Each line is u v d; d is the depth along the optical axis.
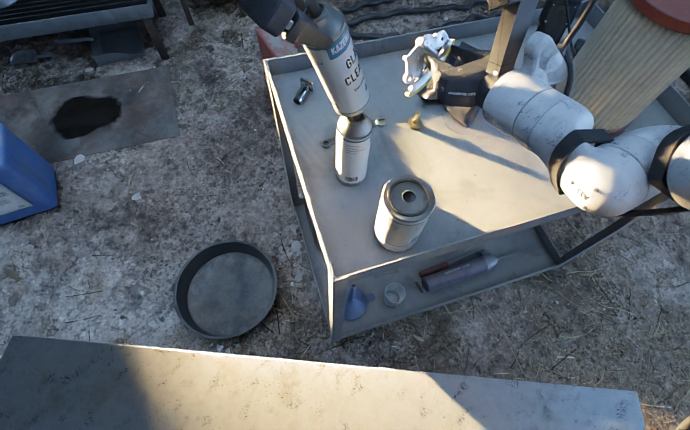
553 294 1.547
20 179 1.417
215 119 1.874
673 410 1.370
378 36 2.160
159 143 1.794
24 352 0.611
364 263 0.712
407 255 0.724
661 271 1.615
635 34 0.683
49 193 1.563
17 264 1.501
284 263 1.554
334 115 0.871
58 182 1.675
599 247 1.653
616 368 1.427
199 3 2.262
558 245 1.648
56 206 1.622
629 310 1.531
